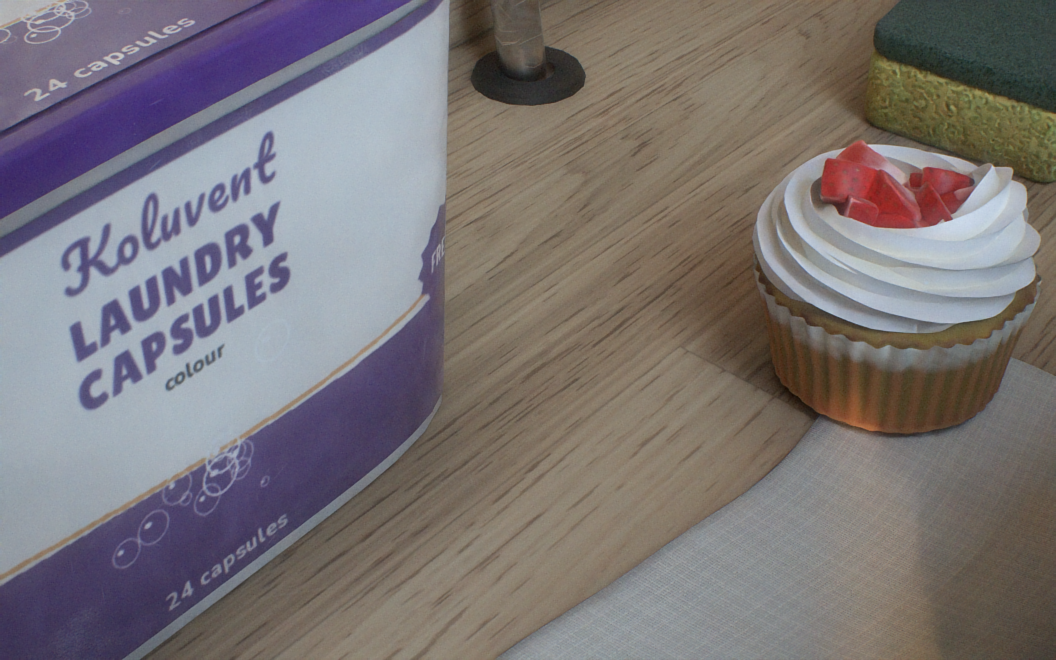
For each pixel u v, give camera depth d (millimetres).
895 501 308
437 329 316
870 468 315
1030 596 286
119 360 236
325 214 263
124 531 255
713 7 495
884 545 298
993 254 299
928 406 313
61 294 220
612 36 477
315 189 257
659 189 405
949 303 298
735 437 326
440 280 310
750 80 454
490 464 320
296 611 287
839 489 311
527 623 285
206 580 281
